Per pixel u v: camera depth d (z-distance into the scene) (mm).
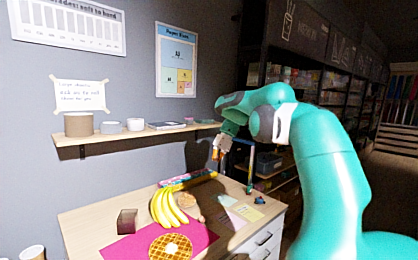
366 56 3398
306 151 396
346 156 366
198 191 1309
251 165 1506
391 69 5457
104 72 1062
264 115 484
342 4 3158
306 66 2356
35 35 856
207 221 1016
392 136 5724
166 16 1239
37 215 979
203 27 1443
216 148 957
